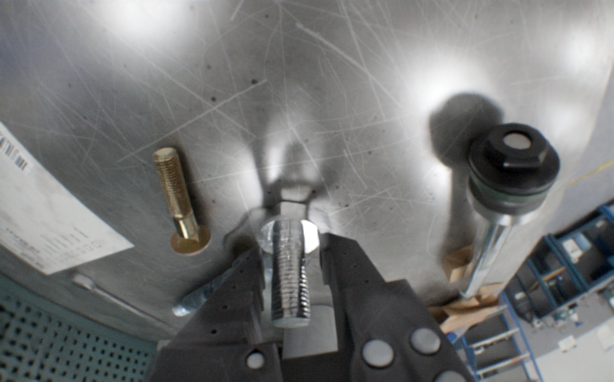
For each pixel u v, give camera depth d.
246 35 0.061
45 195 0.100
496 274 0.215
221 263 0.154
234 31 0.059
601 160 1.150
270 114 0.080
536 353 1.631
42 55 0.051
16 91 0.057
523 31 0.053
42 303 0.254
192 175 0.098
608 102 0.782
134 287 0.190
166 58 0.063
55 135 0.075
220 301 0.065
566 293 1.771
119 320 0.298
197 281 0.175
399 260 0.162
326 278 0.095
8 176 0.087
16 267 0.183
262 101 0.077
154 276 0.171
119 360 0.338
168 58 0.063
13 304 0.208
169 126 0.081
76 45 0.053
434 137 0.088
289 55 0.066
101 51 0.057
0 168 0.082
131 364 0.355
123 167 0.092
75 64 0.057
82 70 0.059
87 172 0.092
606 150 1.069
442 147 0.092
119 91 0.068
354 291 0.051
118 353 0.343
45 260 0.160
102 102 0.070
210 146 0.088
